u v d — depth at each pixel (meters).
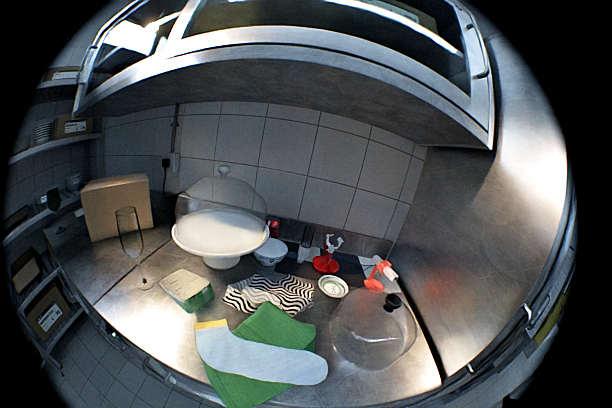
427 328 0.360
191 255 0.518
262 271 0.530
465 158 0.321
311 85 0.323
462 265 0.307
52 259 0.366
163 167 0.644
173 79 0.282
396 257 0.665
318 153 0.607
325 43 0.195
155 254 0.468
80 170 0.664
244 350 0.275
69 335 0.354
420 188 0.568
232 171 0.671
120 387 0.370
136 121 0.600
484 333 0.161
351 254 0.730
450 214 0.389
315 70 0.243
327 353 0.307
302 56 0.211
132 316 0.256
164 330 0.266
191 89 0.384
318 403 0.200
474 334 0.189
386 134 0.539
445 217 0.411
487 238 0.235
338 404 0.197
